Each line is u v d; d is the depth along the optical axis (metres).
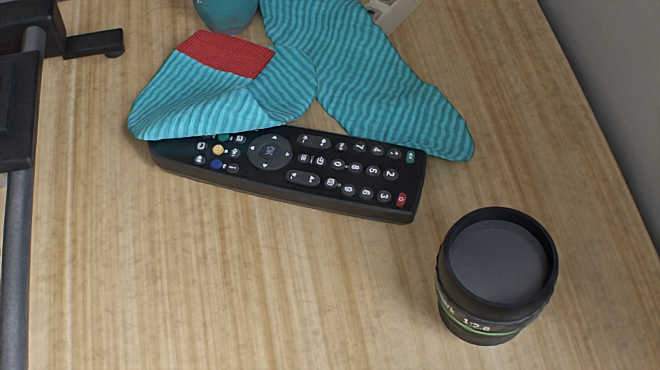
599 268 0.485
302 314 0.472
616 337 0.456
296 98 0.566
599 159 0.535
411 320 0.468
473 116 0.560
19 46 0.563
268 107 0.561
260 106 0.510
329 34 0.595
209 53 0.596
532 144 0.544
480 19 0.619
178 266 0.493
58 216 0.517
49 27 0.554
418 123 0.550
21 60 0.510
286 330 0.466
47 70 0.597
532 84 0.577
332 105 0.563
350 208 0.495
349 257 0.495
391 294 0.479
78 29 0.623
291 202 0.509
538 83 0.578
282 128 0.527
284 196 0.503
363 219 0.511
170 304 0.478
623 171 0.555
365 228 0.507
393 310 0.472
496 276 0.422
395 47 0.601
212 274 0.489
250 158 0.511
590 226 0.503
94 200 0.524
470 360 0.452
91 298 0.481
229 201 0.521
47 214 0.518
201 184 0.530
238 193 0.525
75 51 0.586
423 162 0.508
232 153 0.514
